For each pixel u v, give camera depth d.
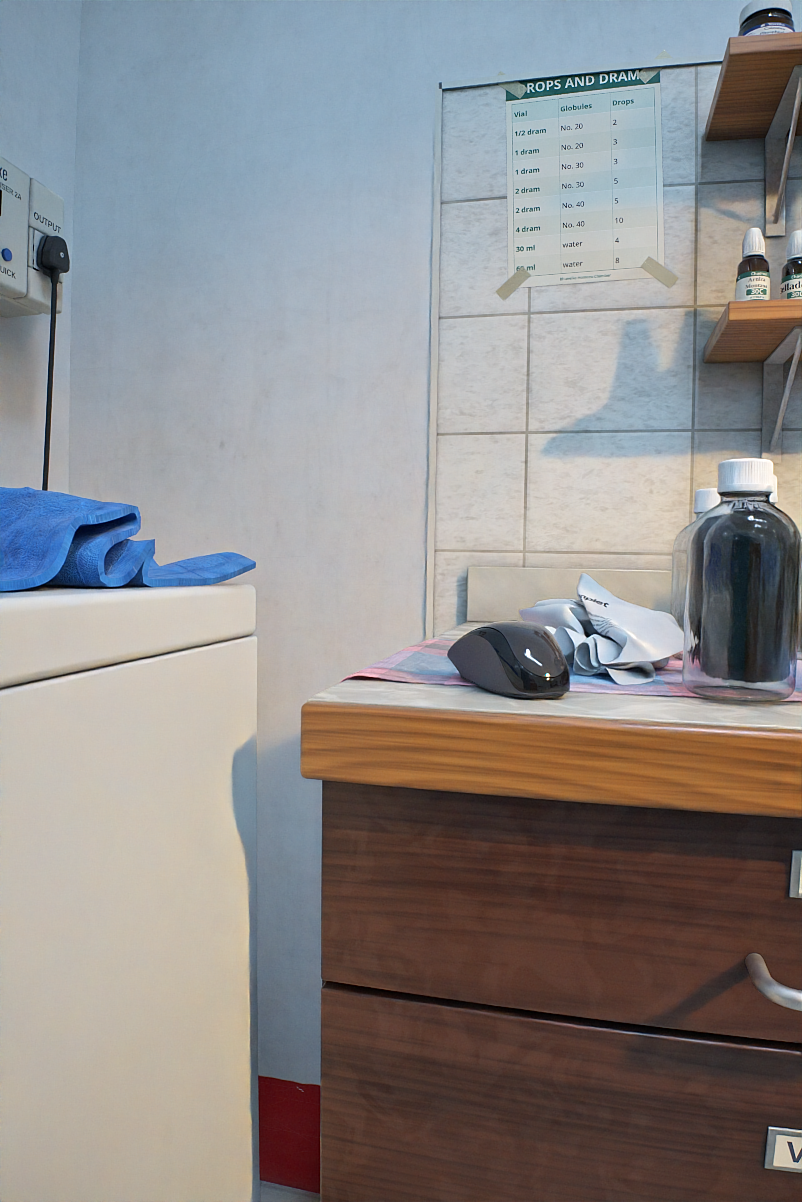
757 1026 0.374
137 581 0.379
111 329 1.088
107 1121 0.322
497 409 0.963
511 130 0.941
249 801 0.464
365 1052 0.425
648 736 0.361
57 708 0.289
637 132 0.905
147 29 1.054
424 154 0.969
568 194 0.929
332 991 0.428
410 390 0.988
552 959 0.397
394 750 0.391
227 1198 0.441
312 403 1.021
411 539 0.997
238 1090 0.455
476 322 0.964
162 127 1.055
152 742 0.356
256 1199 0.484
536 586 0.948
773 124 0.835
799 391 0.878
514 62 0.936
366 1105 0.426
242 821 0.455
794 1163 0.370
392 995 0.424
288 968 1.069
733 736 0.352
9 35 0.944
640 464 0.925
